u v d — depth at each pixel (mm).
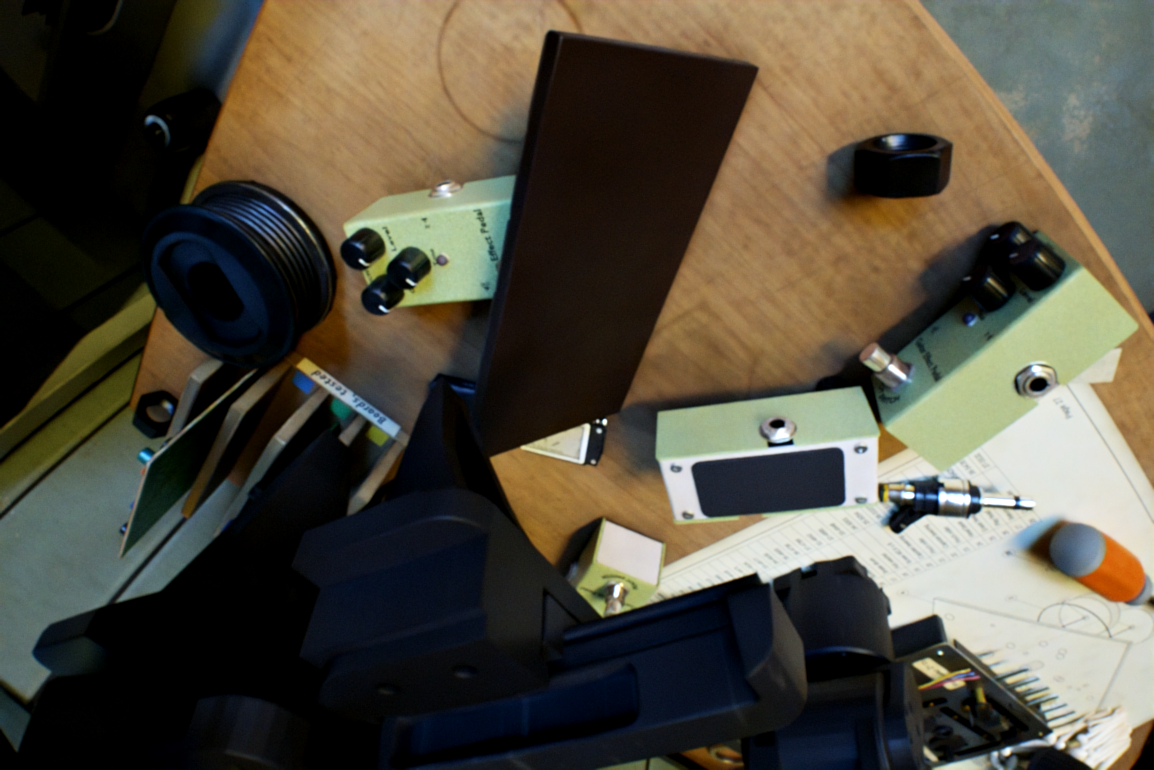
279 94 253
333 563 78
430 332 312
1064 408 253
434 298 254
